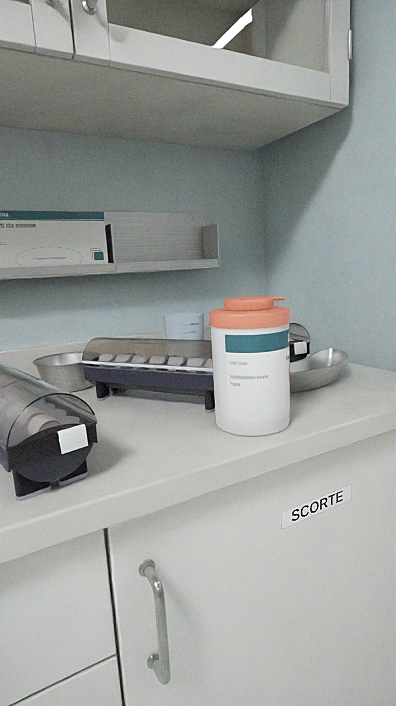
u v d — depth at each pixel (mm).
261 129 937
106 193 950
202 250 1083
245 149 1091
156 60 634
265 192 1146
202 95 736
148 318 1042
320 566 630
